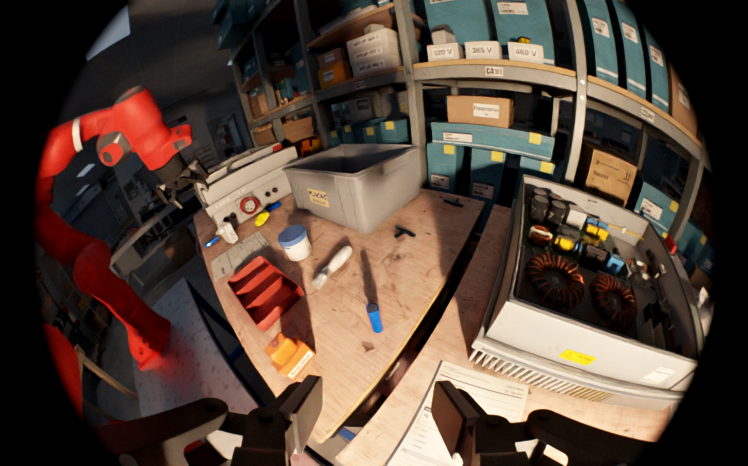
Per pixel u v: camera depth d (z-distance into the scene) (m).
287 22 0.750
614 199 0.309
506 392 0.191
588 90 0.211
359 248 0.489
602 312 0.129
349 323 0.330
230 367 0.325
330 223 0.604
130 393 0.395
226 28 0.550
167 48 0.768
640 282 0.148
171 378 0.264
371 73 0.570
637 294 0.141
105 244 0.221
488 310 0.222
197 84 2.466
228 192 0.650
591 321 0.131
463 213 0.546
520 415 0.157
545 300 0.174
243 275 0.450
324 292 0.393
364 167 0.780
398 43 0.506
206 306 0.688
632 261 0.176
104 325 0.918
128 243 1.215
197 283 1.669
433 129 0.590
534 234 0.270
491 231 0.465
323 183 0.516
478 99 0.455
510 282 0.171
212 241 0.632
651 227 0.152
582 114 0.262
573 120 0.299
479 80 0.697
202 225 0.830
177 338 0.368
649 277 0.128
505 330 0.175
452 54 0.401
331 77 0.677
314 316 0.349
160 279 1.829
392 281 0.393
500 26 0.308
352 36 0.591
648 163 1.533
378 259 0.449
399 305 0.346
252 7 0.481
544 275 0.201
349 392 0.235
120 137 0.121
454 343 0.272
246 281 0.441
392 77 0.539
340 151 0.793
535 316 0.141
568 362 0.133
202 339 0.374
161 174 0.255
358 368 0.264
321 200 0.573
